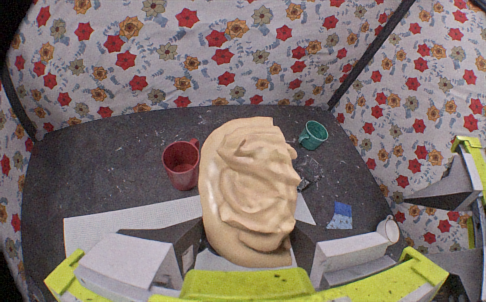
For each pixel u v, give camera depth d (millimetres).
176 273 58
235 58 438
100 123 341
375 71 594
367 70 625
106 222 244
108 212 257
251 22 356
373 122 658
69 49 133
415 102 485
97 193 261
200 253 312
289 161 106
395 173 602
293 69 560
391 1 364
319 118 766
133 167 340
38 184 142
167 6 227
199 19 293
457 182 86
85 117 303
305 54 516
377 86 605
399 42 465
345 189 583
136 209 297
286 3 333
